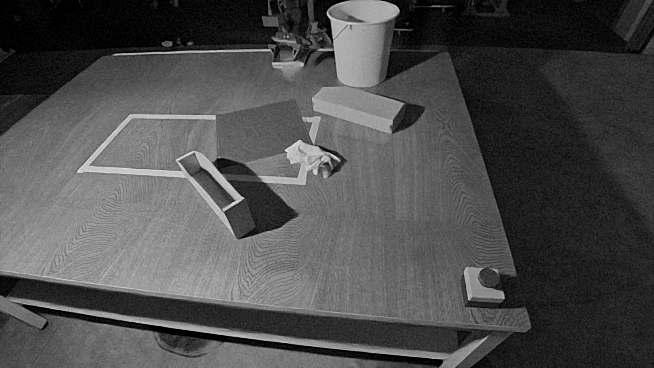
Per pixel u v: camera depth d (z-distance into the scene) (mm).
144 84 1410
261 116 1169
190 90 1341
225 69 1457
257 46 3384
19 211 907
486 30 3409
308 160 934
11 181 1005
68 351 1307
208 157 1027
